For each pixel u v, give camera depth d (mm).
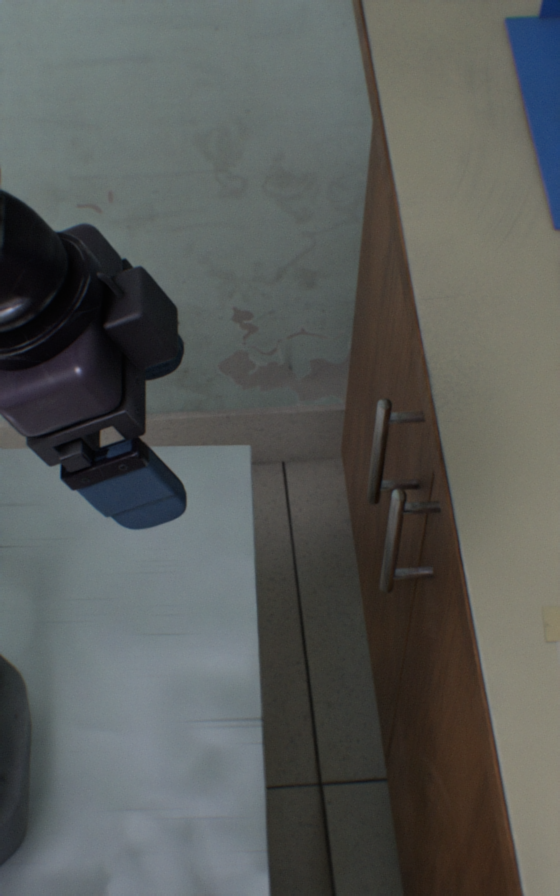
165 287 2072
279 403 2255
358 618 2200
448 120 1607
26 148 1890
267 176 1951
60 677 1274
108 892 1183
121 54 1805
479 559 1337
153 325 858
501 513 1362
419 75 1639
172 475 898
